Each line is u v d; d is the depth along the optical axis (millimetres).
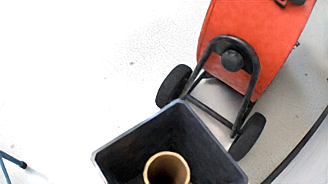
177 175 555
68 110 1012
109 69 1120
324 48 1245
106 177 503
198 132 584
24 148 917
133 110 1018
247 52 526
